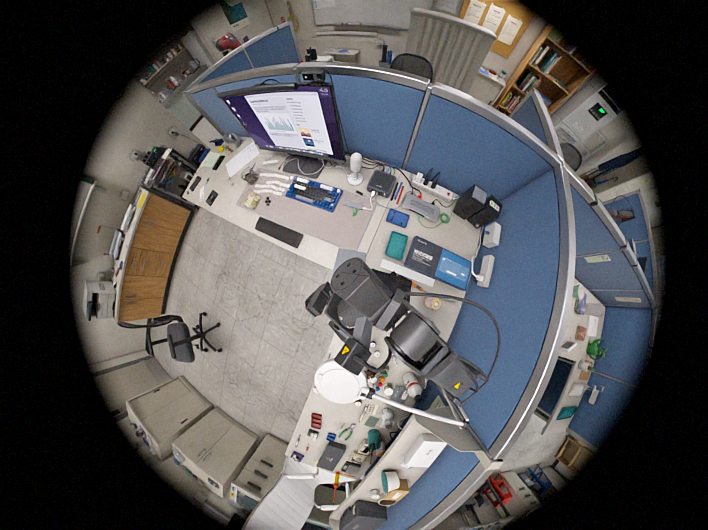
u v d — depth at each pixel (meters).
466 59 0.652
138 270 0.897
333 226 0.723
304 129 0.482
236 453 0.798
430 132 0.500
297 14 0.838
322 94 0.318
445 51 0.653
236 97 0.332
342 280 0.196
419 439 0.319
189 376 1.238
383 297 0.194
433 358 0.170
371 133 0.623
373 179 0.708
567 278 0.238
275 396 1.262
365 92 0.419
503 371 0.324
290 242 0.703
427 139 0.540
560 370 0.881
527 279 0.377
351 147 0.766
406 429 0.337
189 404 0.962
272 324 1.373
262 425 1.192
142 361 0.996
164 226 1.134
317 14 0.859
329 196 0.721
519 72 0.793
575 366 0.590
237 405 1.220
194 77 1.171
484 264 0.608
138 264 0.888
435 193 0.729
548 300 0.279
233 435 0.973
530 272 0.372
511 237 0.507
